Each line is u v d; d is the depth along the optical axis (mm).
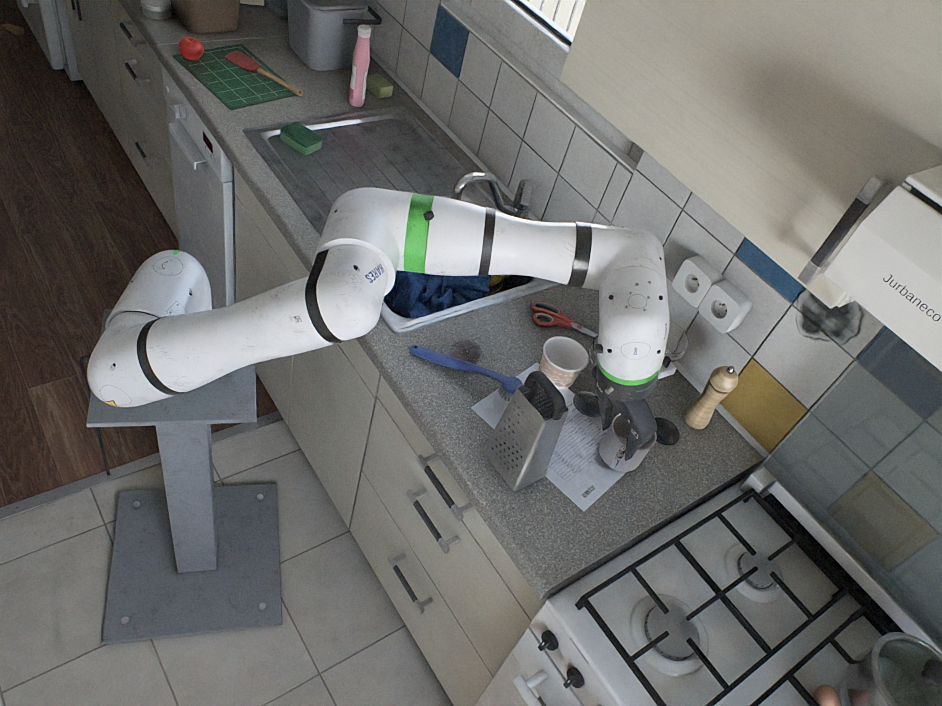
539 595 1242
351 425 1832
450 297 1769
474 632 1600
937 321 734
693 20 1011
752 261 1423
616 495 1384
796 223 977
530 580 1251
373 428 1722
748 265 1433
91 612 1890
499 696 1531
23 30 3566
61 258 2669
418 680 1959
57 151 3056
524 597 1370
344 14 2086
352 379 1737
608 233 1146
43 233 2731
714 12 982
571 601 1260
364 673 1940
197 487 1705
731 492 1502
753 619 1316
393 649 1998
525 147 1861
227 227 2113
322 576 2091
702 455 1500
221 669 1869
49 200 2854
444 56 2021
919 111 818
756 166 999
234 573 2027
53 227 2763
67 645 1826
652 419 1228
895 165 855
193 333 1086
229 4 2154
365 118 2066
